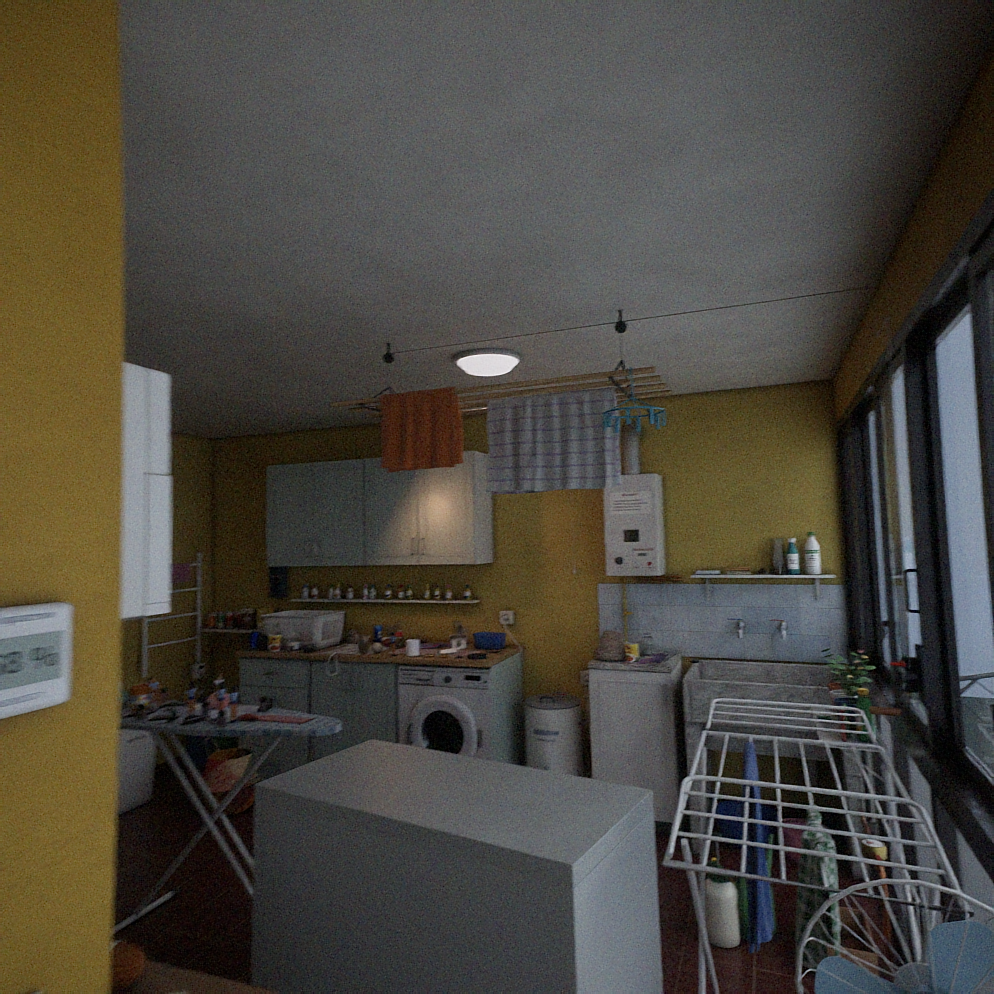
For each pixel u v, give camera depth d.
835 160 1.622
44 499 0.701
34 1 0.726
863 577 3.227
